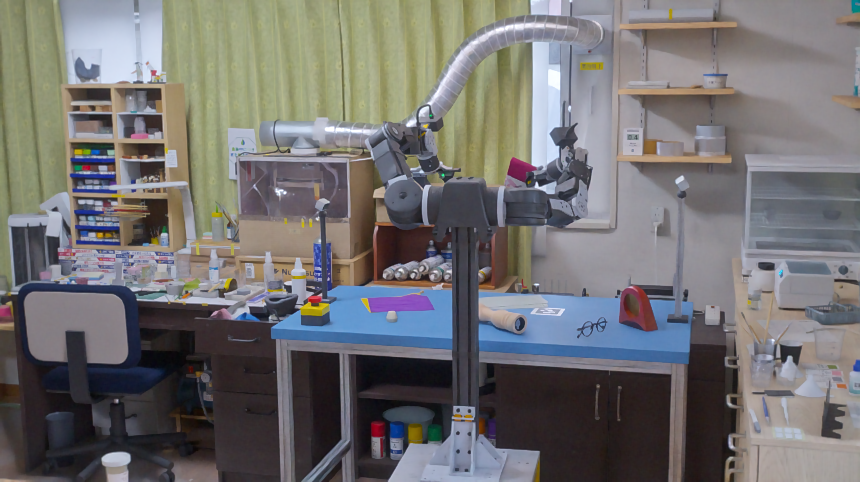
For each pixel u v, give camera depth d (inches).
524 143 161.47
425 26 164.26
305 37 167.07
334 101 170.56
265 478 152.42
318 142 160.12
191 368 170.80
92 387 150.36
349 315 129.81
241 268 159.87
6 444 172.77
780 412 91.50
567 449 146.74
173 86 165.03
